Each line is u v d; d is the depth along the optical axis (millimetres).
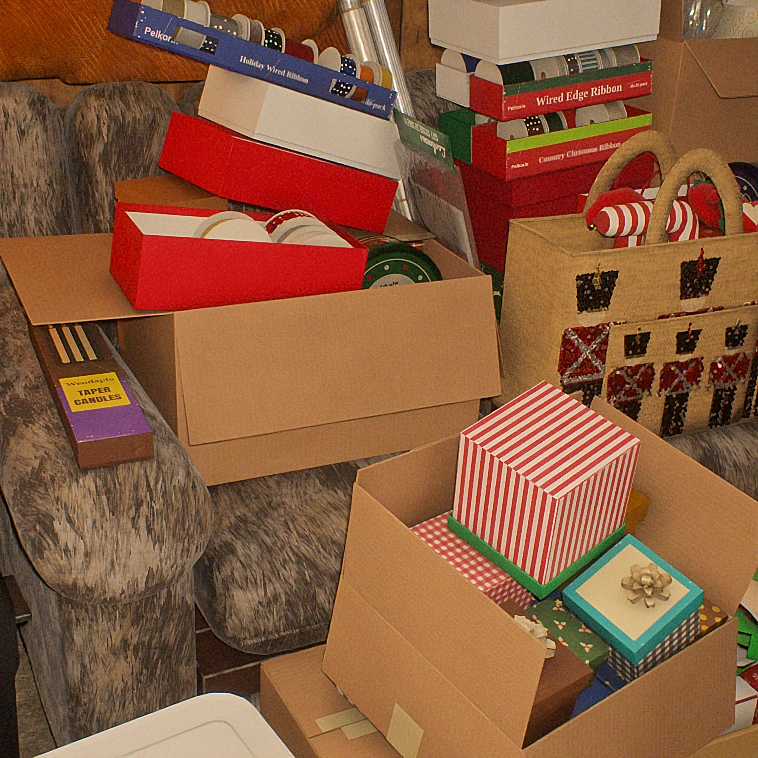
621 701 1252
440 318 1636
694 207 1819
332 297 1568
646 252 1635
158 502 1342
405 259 1703
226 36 1667
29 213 1811
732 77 1872
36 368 1558
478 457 1258
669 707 1320
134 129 1842
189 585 1454
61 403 1385
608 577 1312
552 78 1832
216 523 1559
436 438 1744
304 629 1518
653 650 1283
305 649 1514
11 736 1368
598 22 1826
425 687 1252
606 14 1827
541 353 1695
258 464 1630
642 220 1652
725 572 1392
